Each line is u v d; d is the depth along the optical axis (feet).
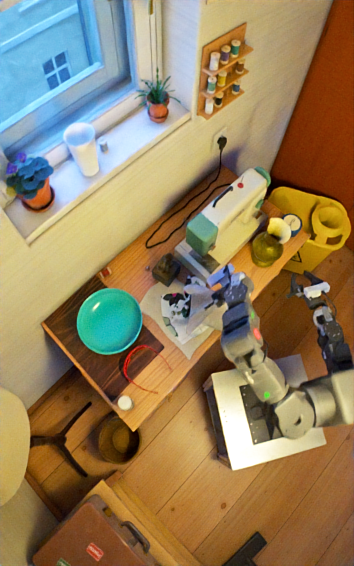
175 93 3.671
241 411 4.798
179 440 6.049
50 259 3.503
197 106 3.659
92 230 3.749
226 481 5.830
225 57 3.192
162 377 4.037
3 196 3.093
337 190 6.551
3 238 2.775
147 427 6.107
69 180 3.296
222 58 3.211
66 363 5.878
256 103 4.721
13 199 3.199
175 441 6.040
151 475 5.818
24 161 2.769
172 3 2.802
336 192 6.604
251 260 4.652
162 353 4.140
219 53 3.241
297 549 5.445
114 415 6.156
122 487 5.525
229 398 4.857
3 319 3.542
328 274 7.375
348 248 7.638
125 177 3.556
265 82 4.476
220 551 5.410
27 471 5.677
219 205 3.888
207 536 5.498
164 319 4.279
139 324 4.141
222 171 5.185
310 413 2.493
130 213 4.138
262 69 4.163
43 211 3.109
